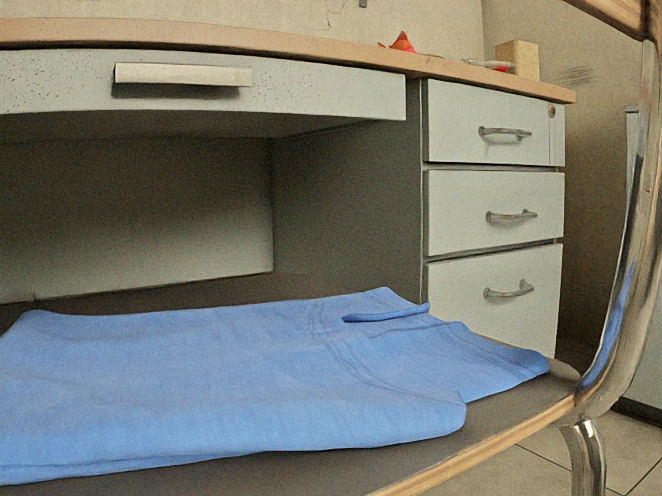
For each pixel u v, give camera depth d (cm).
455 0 163.8
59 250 100.2
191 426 14.6
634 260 17.9
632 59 123.0
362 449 17.1
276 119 72.3
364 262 92.1
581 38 137.1
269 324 30.1
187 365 22.9
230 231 123.1
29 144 93.6
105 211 105.3
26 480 13.0
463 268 80.8
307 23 133.4
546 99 90.4
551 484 76.2
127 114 57.6
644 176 17.2
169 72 48.4
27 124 55.9
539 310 95.2
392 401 17.9
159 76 47.9
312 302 34.3
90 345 24.6
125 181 107.1
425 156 74.7
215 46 52.8
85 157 101.3
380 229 86.7
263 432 15.2
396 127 79.9
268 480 15.1
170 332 27.8
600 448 22.9
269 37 55.8
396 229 82.6
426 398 18.6
